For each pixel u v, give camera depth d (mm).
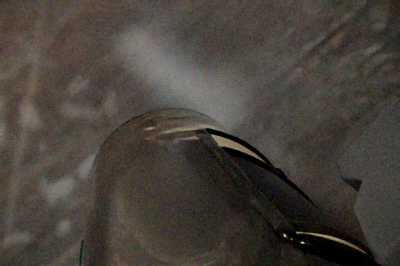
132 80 128
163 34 127
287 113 136
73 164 131
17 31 122
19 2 121
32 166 130
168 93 130
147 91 129
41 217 133
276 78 133
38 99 126
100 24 124
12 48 123
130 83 128
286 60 133
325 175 141
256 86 133
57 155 130
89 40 125
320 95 136
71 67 126
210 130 109
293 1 129
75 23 123
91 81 127
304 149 139
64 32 123
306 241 66
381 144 54
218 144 102
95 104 128
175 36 127
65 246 136
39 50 124
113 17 124
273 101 135
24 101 126
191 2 126
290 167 139
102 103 129
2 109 126
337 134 139
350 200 144
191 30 127
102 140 131
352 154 57
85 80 127
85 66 126
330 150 140
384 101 139
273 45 131
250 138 136
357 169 55
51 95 126
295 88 135
